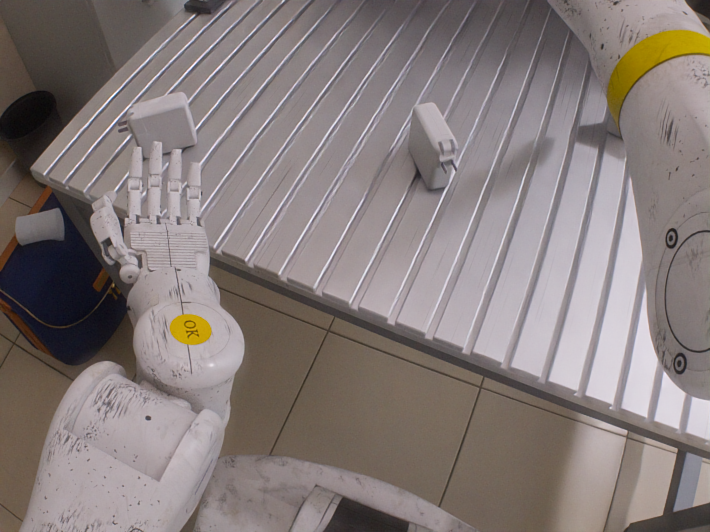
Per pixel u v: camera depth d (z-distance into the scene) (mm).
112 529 262
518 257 631
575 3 325
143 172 690
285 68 793
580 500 1163
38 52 1371
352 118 740
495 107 757
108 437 298
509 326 587
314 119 738
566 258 632
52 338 1102
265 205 664
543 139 730
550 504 1161
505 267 624
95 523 260
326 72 789
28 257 1032
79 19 1191
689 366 197
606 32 289
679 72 238
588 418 1265
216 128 729
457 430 1254
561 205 671
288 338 1367
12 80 1433
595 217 663
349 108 766
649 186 243
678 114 226
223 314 383
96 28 1206
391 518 767
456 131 731
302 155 705
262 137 720
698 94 222
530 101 767
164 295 381
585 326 587
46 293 1037
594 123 750
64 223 1081
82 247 1108
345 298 602
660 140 235
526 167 701
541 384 568
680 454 1019
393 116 743
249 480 833
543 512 1152
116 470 281
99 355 1328
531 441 1239
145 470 296
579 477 1191
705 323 190
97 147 726
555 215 665
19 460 1171
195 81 780
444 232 647
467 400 1292
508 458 1219
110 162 706
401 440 1242
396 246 636
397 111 748
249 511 808
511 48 850
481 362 583
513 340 592
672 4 267
